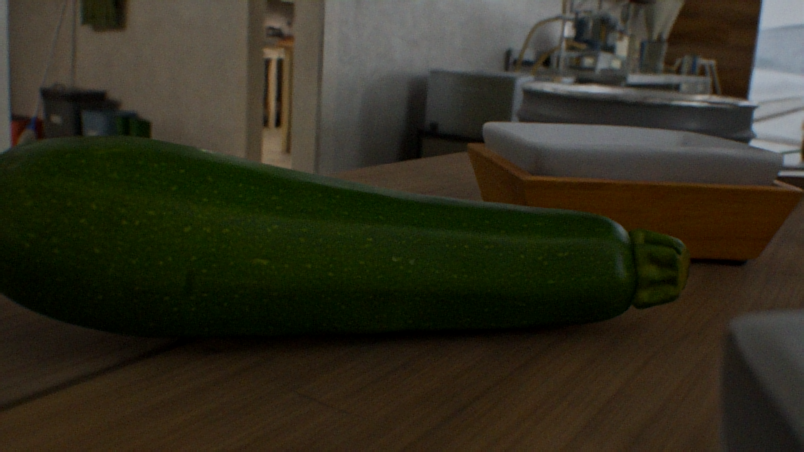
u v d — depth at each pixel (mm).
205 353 204
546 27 4645
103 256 178
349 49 3050
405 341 222
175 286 183
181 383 186
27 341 203
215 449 157
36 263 177
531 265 218
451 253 210
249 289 189
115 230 178
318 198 200
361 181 474
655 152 311
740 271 327
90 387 180
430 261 207
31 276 179
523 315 223
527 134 382
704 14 6225
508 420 179
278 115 9022
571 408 187
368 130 3259
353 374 197
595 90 2397
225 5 4585
